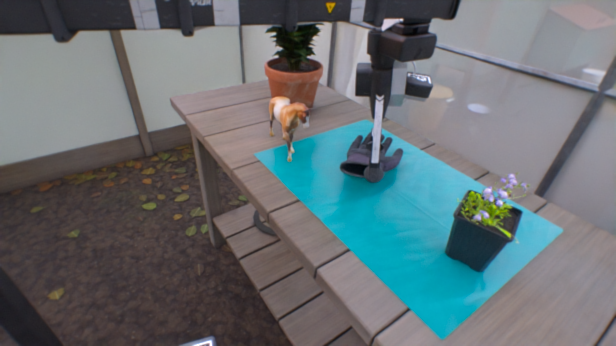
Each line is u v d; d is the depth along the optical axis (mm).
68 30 318
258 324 1198
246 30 1999
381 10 404
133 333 1151
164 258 1427
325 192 712
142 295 1275
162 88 1944
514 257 582
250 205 1443
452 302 501
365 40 1205
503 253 588
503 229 507
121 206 1689
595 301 515
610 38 658
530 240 618
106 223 1585
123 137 1958
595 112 715
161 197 1757
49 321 1173
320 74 954
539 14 734
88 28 322
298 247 581
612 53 666
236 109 1048
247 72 2165
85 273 1346
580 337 464
